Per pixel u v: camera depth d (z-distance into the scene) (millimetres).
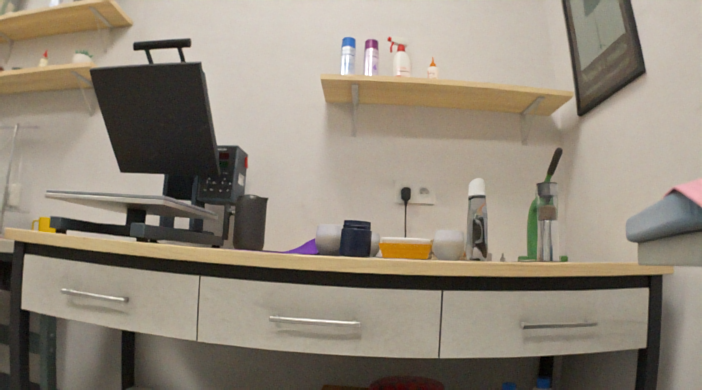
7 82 1496
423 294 819
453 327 806
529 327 766
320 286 827
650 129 959
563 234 1466
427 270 805
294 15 1646
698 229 346
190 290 831
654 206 434
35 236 836
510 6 1635
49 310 827
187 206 1028
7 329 1287
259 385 1403
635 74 992
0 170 1574
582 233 1333
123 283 835
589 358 1190
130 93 1091
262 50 1622
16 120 1613
